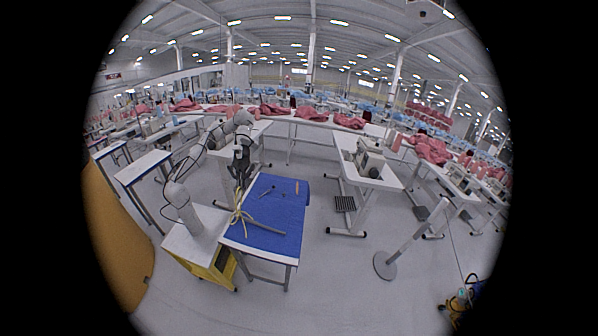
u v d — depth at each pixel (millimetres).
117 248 411
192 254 518
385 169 1082
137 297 444
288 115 2178
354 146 1445
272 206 716
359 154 1076
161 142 1342
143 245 688
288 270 572
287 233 591
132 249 543
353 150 1343
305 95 6022
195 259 503
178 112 2190
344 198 1725
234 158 523
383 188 886
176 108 2170
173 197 443
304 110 2147
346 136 1715
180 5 4186
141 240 687
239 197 1582
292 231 603
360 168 1044
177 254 490
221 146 1096
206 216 724
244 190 1702
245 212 648
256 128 1595
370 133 1917
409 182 1990
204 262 506
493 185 918
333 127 1915
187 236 586
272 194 792
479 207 1191
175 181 475
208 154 990
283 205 731
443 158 1351
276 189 832
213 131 704
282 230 601
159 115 1238
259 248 513
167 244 509
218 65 8095
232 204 1380
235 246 501
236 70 9590
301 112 2159
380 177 987
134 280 468
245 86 11701
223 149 1072
